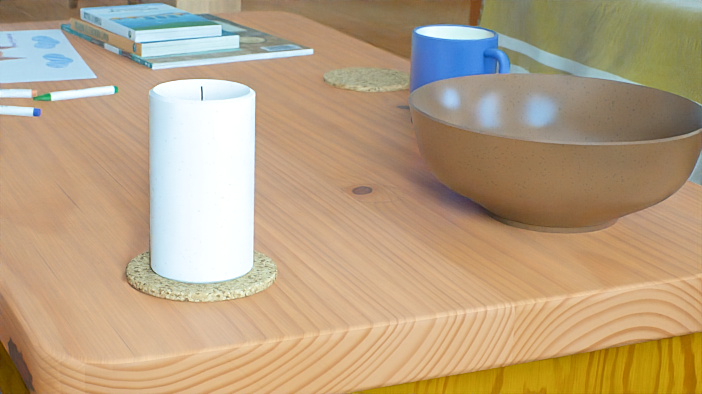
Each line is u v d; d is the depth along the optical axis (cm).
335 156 122.1
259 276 90.9
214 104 85.9
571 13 222.8
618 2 212.0
